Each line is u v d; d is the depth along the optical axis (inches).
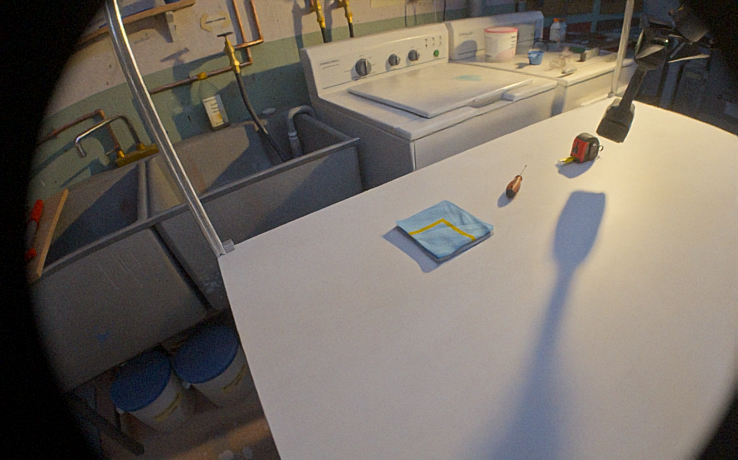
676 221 23.05
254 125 48.97
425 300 19.78
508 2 72.71
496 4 70.97
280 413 15.10
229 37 44.93
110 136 41.26
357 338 18.13
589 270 20.30
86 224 40.15
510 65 53.28
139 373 43.01
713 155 30.66
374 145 40.10
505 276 20.68
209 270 35.28
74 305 27.46
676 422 12.49
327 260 23.54
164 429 44.13
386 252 23.60
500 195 28.00
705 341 15.25
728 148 31.79
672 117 39.28
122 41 15.30
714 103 110.93
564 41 83.36
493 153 34.43
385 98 40.93
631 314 17.35
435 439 13.64
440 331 17.97
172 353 53.26
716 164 29.17
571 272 20.34
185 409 45.91
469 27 57.95
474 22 58.61
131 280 30.28
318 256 23.99
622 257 20.84
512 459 12.63
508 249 22.61
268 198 35.53
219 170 48.73
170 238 30.98
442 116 35.86
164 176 44.29
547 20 83.52
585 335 16.75
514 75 44.85
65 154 38.20
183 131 47.19
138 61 39.31
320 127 44.11
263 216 36.22
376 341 17.86
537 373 15.47
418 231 24.55
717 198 24.77
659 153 31.66
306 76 47.95
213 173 48.37
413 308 19.40
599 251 21.52
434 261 22.38
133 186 42.25
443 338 17.61
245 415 47.04
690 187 26.39
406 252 23.39
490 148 35.45
